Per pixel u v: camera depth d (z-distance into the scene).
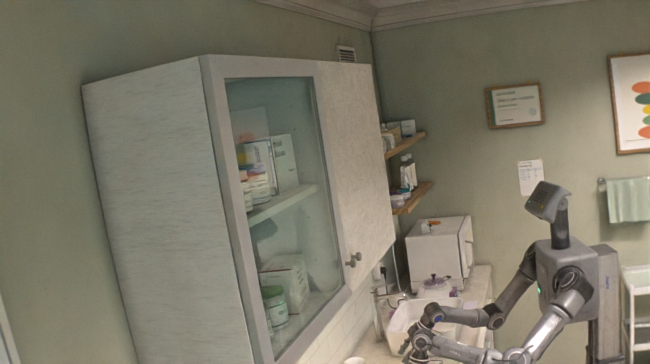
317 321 1.423
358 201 1.849
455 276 3.157
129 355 1.214
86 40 1.172
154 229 1.152
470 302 2.976
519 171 3.406
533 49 3.250
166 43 1.469
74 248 1.096
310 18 2.533
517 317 3.573
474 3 3.269
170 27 1.490
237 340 1.141
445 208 3.588
